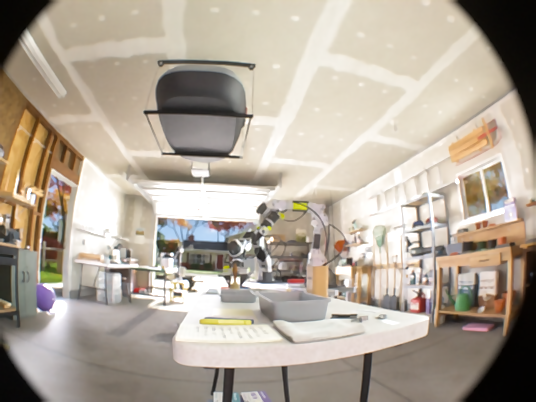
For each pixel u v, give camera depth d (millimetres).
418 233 3524
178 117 2017
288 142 3668
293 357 417
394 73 1991
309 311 625
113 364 1491
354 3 1313
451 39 1328
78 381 1045
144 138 3522
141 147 3814
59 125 2855
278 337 455
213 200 6163
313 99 2614
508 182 1804
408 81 2052
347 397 1195
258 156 4191
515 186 1691
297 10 1471
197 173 4227
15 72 1559
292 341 445
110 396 1010
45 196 2867
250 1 1409
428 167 3283
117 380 1247
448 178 2918
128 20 1457
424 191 3474
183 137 2371
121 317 3073
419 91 2158
